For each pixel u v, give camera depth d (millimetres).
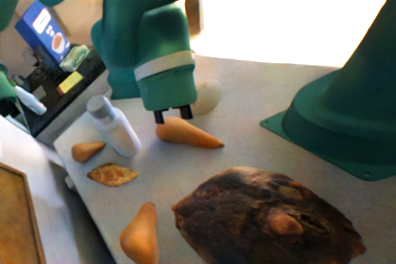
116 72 492
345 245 158
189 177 324
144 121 459
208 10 1386
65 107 724
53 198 463
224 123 336
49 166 635
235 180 223
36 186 439
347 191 211
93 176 411
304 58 904
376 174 202
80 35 1653
